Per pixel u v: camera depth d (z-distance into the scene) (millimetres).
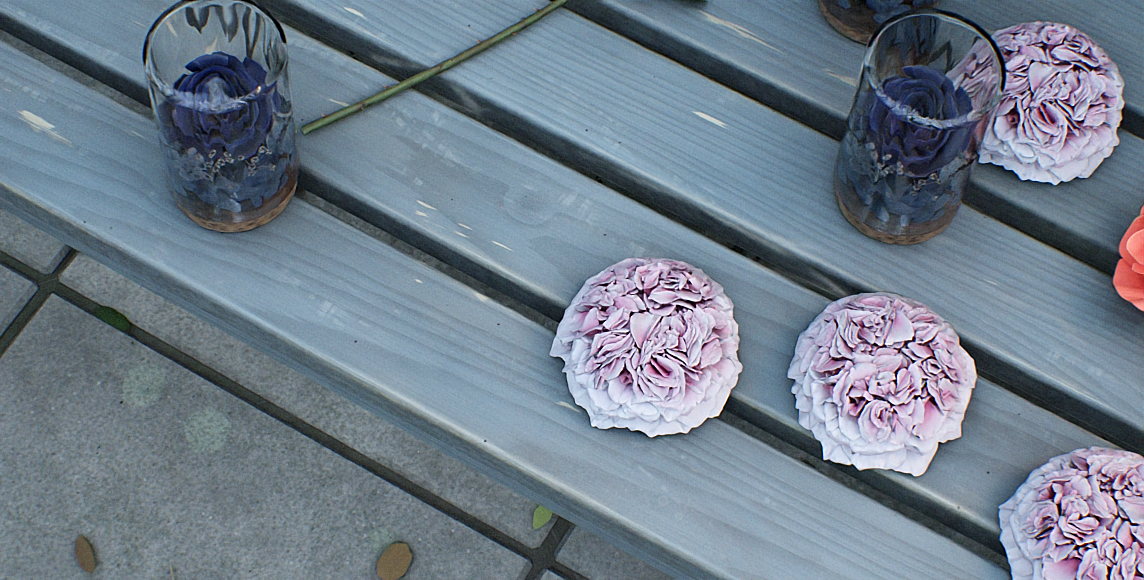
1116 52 1144
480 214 1087
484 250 1077
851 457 1020
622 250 1079
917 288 1073
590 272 1073
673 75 1130
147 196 1088
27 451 1519
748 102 1123
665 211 1623
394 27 1140
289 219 1084
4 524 1492
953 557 1005
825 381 1012
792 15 1150
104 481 1509
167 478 1511
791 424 1037
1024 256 1083
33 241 1599
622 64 1132
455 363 1047
